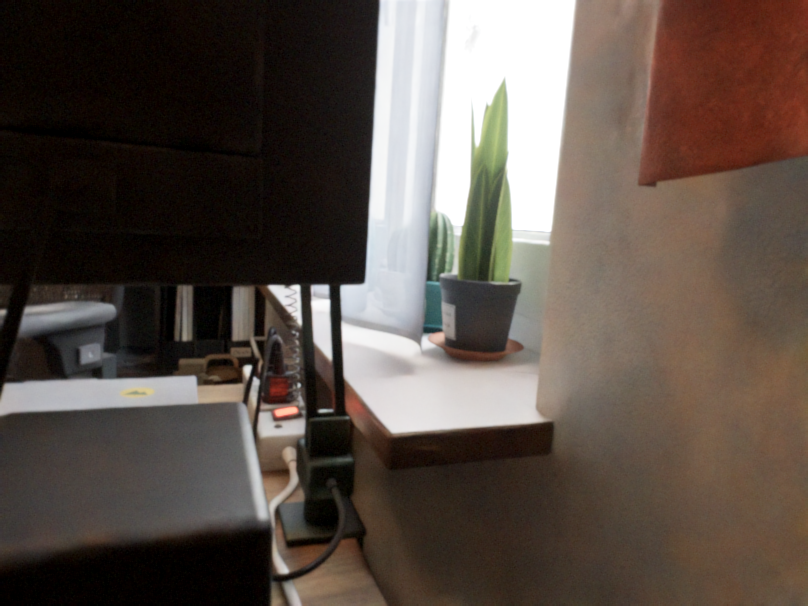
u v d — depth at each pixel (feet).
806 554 0.847
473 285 1.951
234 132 0.988
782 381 0.885
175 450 0.563
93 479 0.494
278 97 1.070
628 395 1.203
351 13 1.109
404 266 2.796
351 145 1.153
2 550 0.391
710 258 1.012
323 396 3.174
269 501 1.561
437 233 2.416
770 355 0.904
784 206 0.884
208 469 0.527
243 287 6.762
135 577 0.416
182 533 0.428
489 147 1.980
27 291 0.721
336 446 1.405
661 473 1.115
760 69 0.709
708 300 1.015
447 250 2.433
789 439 0.873
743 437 0.947
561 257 1.431
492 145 1.978
